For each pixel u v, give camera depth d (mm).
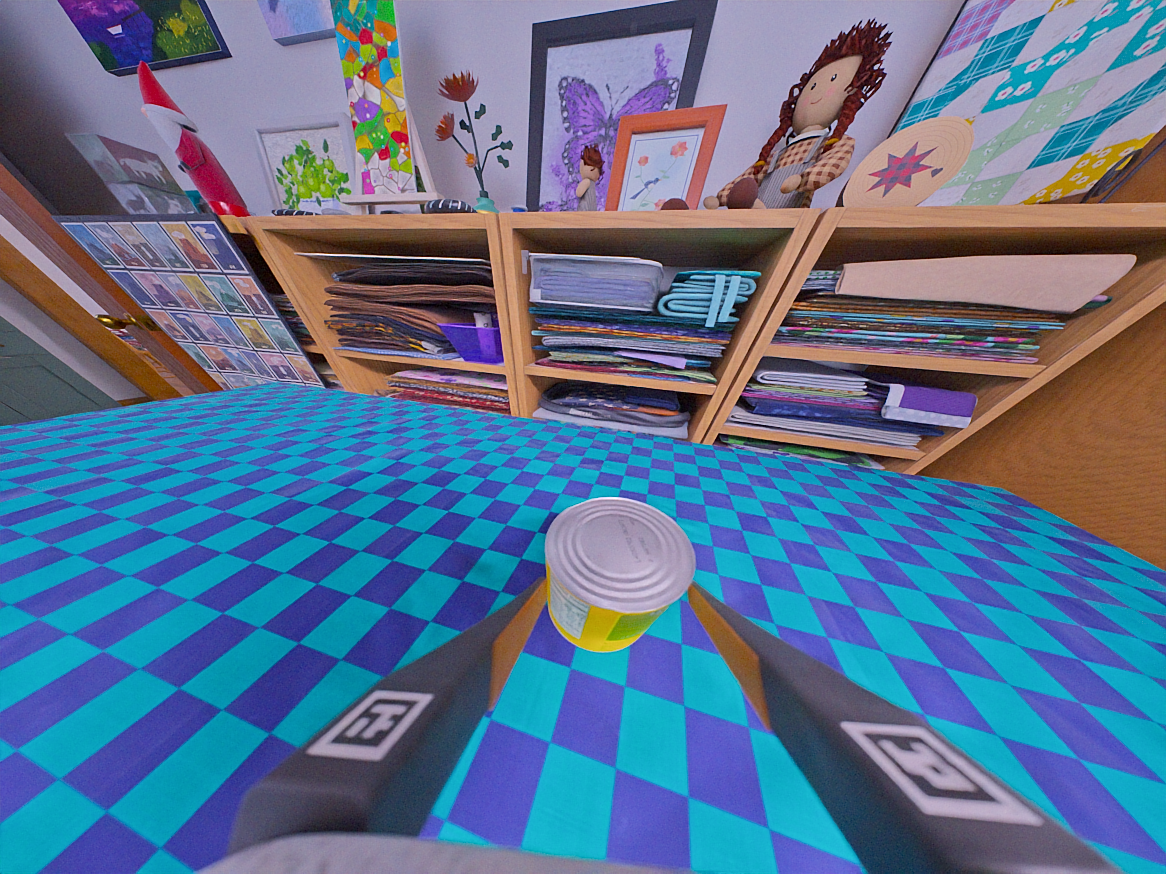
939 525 280
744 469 364
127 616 160
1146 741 135
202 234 508
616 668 151
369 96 418
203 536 215
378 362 771
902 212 294
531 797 109
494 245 417
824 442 495
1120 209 259
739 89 449
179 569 189
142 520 227
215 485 273
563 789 111
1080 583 222
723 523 264
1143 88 259
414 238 496
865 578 215
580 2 432
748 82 443
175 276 598
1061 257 293
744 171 461
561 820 105
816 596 198
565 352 544
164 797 104
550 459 359
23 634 149
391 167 453
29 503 237
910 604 196
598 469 343
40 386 1514
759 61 428
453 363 593
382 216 429
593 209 414
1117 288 312
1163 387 291
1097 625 190
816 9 389
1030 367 354
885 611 190
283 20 514
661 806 109
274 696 132
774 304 385
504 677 78
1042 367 351
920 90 358
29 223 684
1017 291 307
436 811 105
